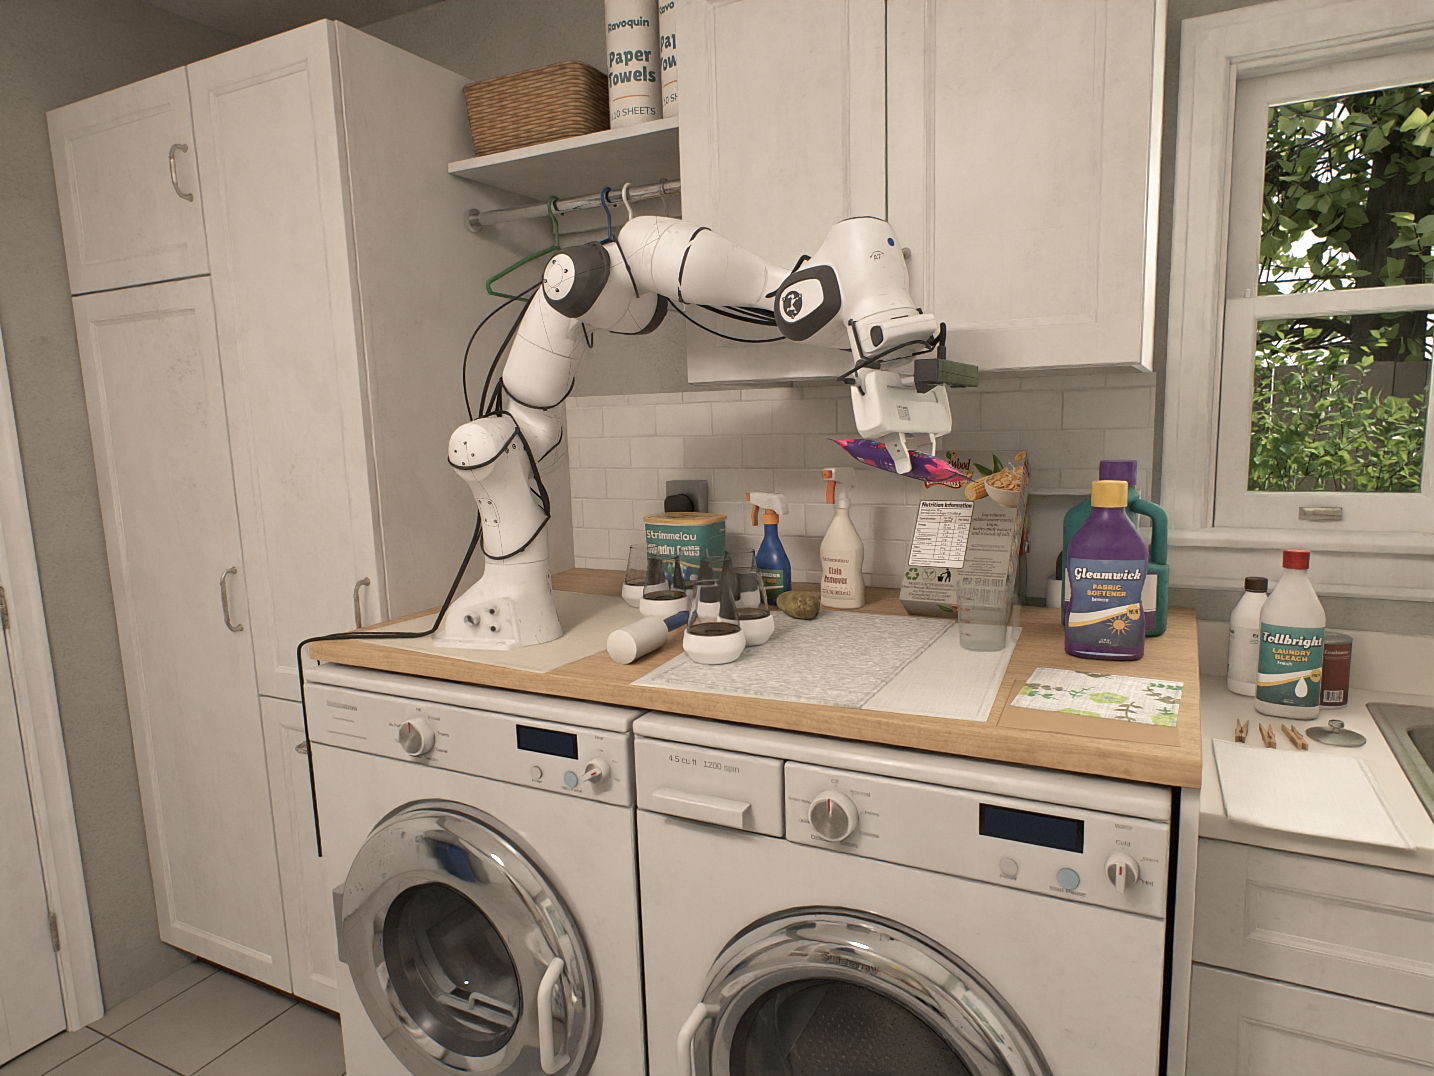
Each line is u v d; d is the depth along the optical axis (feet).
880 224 3.541
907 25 4.259
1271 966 3.634
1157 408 5.368
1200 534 5.224
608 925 4.401
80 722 6.982
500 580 4.989
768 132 4.680
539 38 6.949
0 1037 6.597
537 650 4.899
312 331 5.674
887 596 6.015
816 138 4.568
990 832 3.413
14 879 6.633
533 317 4.678
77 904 6.978
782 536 6.606
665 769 4.078
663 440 6.951
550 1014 4.255
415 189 5.834
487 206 6.432
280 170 5.589
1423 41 4.646
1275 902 3.615
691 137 4.855
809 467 6.426
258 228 5.760
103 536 7.072
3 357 6.378
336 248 5.432
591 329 4.745
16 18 6.407
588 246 4.325
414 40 7.509
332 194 5.380
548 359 4.712
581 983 4.415
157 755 7.234
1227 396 5.276
